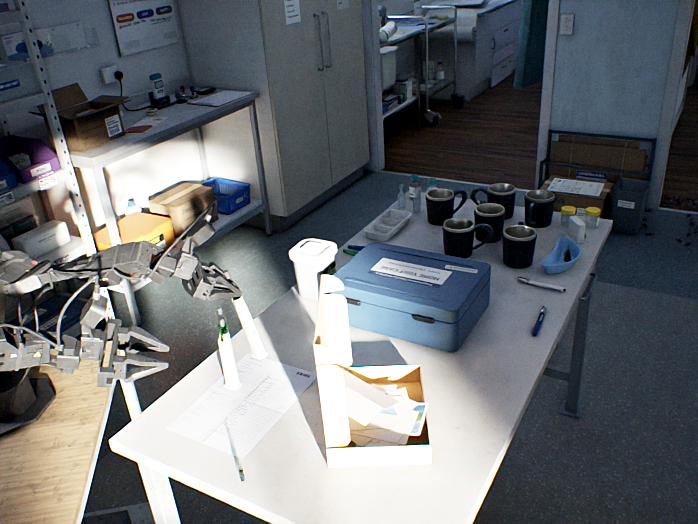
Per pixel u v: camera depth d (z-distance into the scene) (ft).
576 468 7.387
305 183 13.602
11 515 4.124
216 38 12.128
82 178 11.085
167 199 11.673
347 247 6.881
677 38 11.802
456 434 4.323
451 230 6.346
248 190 12.832
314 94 13.281
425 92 19.265
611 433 7.835
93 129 9.548
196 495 7.397
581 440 7.766
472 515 3.773
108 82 11.054
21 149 9.473
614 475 7.262
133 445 4.429
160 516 4.840
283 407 4.673
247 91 12.199
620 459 7.463
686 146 16.549
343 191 15.339
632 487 7.098
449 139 18.306
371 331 5.422
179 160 13.012
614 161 13.029
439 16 19.600
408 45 21.049
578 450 7.627
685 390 8.428
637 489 7.070
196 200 11.740
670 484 7.101
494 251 6.587
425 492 3.908
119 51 11.244
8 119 9.747
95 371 5.431
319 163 13.938
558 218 7.178
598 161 13.186
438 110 19.178
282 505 3.890
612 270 11.269
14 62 9.398
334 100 13.999
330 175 14.432
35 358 3.595
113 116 9.844
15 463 4.533
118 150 9.517
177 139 12.858
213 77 12.579
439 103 21.806
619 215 12.349
